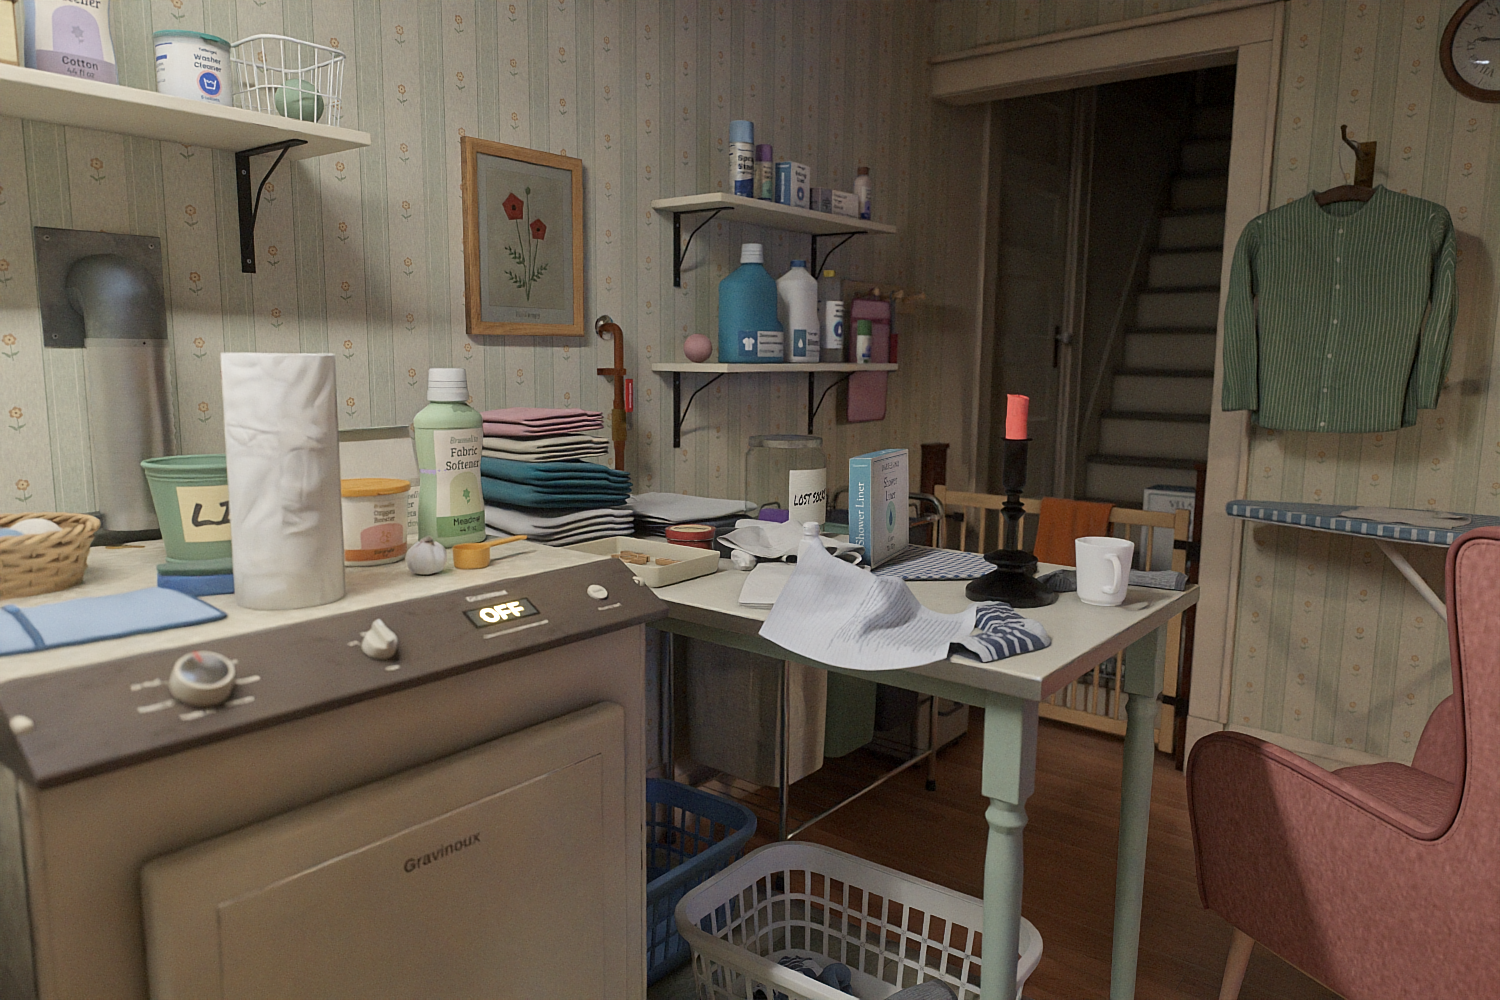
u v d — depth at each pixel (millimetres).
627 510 1941
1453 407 2589
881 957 1984
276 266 1749
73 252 1509
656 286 2469
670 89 2441
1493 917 1402
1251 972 2107
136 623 1037
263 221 1724
